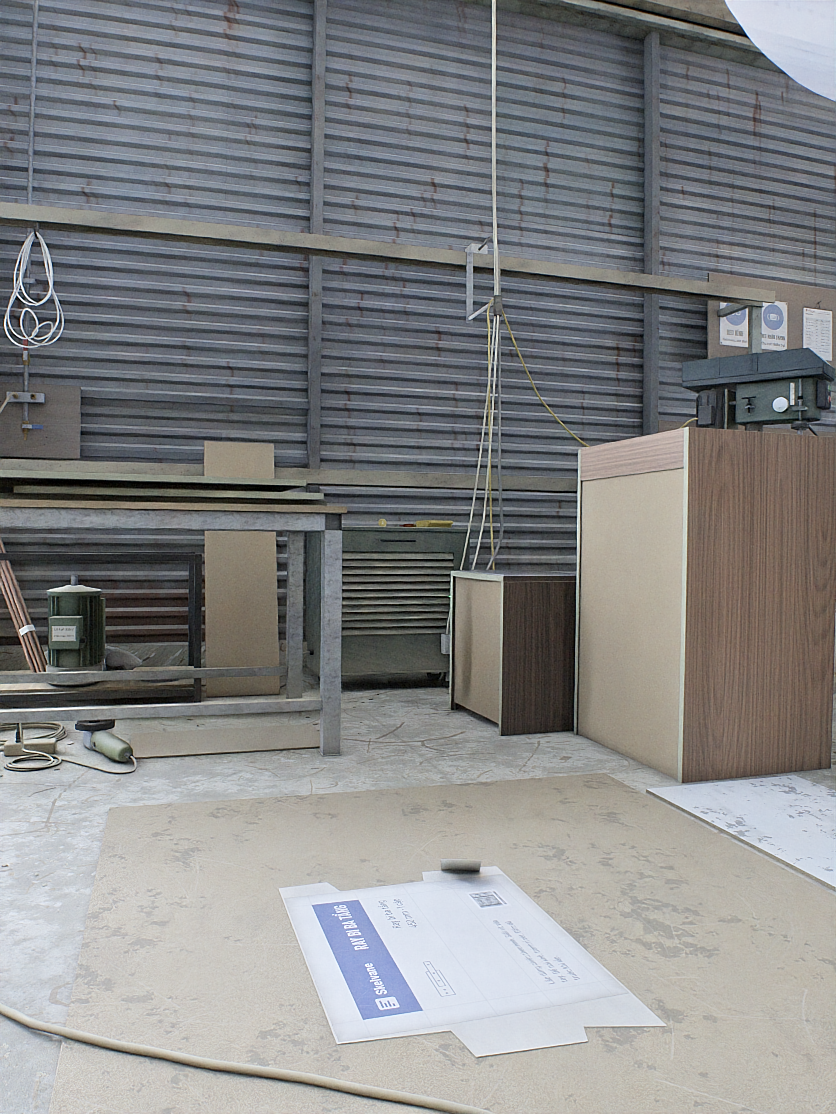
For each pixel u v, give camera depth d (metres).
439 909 1.373
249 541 3.398
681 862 1.585
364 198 4.178
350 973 1.162
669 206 4.690
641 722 2.334
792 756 2.245
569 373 4.501
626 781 2.160
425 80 4.233
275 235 3.539
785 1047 0.988
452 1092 0.908
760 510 2.196
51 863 1.560
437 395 4.287
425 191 4.270
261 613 3.353
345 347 4.165
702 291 4.158
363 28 4.152
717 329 4.664
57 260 3.747
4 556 2.821
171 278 3.916
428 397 4.283
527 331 4.448
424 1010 1.070
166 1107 0.873
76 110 3.776
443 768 2.272
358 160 4.164
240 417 4.002
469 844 1.677
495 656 2.725
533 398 4.444
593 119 4.536
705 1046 0.993
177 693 2.998
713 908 1.381
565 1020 1.049
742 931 1.297
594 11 4.305
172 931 1.281
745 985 1.134
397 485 3.668
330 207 4.129
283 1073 0.924
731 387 3.683
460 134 4.294
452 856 1.612
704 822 1.836
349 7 4.119
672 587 2.200
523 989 1.124
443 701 3.221
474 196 4.348
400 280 4.236
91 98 3.772
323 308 4.129
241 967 1.176
